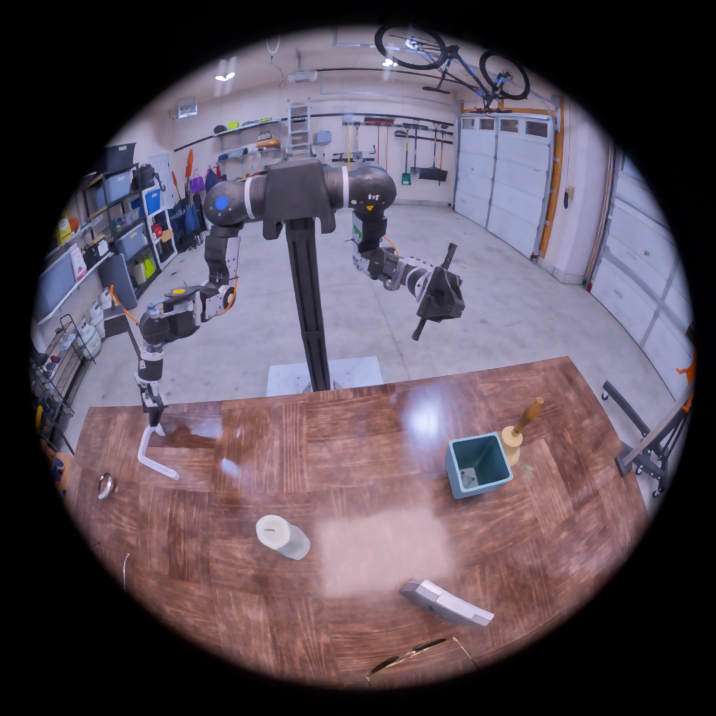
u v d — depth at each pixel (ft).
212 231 1.556
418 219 14.348
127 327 1.058
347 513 1.271
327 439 1.607
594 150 4.696
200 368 5.676
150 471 1.307
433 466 1.466
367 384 3.365
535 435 1.562
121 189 5.650
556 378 1.934
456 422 1.683
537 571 0.876
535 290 8.577
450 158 15.025
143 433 1.515
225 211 1.440
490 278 8.957
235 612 0.757
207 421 1.658
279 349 6.139
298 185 1.417
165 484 1.265
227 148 11.944
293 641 0.678
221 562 0.980
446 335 6.509
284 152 13.306
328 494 1.350
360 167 1.529
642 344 6.155
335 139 13.307
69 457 2.730
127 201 7.151
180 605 0.673
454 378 1.962
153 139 7.545
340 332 6.571
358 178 1.465
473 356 5.972
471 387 1.895
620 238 6.175
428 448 1.555
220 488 1.318
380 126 12.965
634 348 6.319
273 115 11.089
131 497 1.120
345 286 8.205
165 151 9.487
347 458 1.515
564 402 1.744
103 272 6.583
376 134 13.391
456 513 1.244
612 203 5.762
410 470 1.454
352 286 8.202
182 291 1.419
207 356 5.973
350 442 1.594
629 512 0.901
